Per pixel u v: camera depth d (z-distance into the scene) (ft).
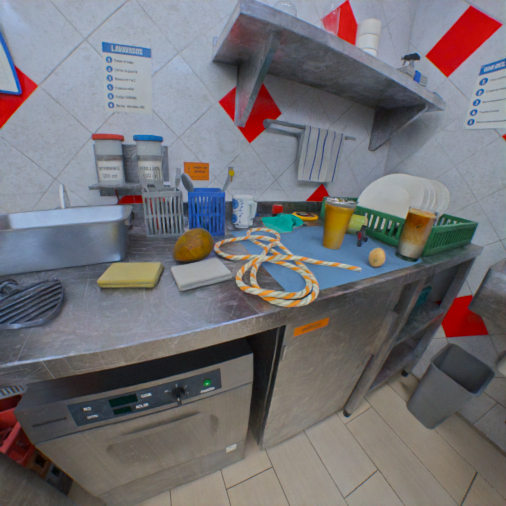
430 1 2.641
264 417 1.942
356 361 2.198
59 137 1.809
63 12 1.453
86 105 1.807
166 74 1.998
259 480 2.147
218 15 1.933
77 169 1.998
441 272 3.168
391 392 3.314
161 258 1.514
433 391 2.583
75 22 1.504
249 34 1.577
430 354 3.366
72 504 1.255
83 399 1.022
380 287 1.452
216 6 1.884
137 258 1.482
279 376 1.603
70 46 1.555
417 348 3.344
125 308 0.974
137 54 1.802
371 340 2.132
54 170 1.899
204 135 2.424
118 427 1.168
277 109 2.650
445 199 2.660
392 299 1.938
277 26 1.440
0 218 1.229
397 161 3.673
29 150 1.728
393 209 2.524
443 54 2.627
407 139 3.428
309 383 1.905
